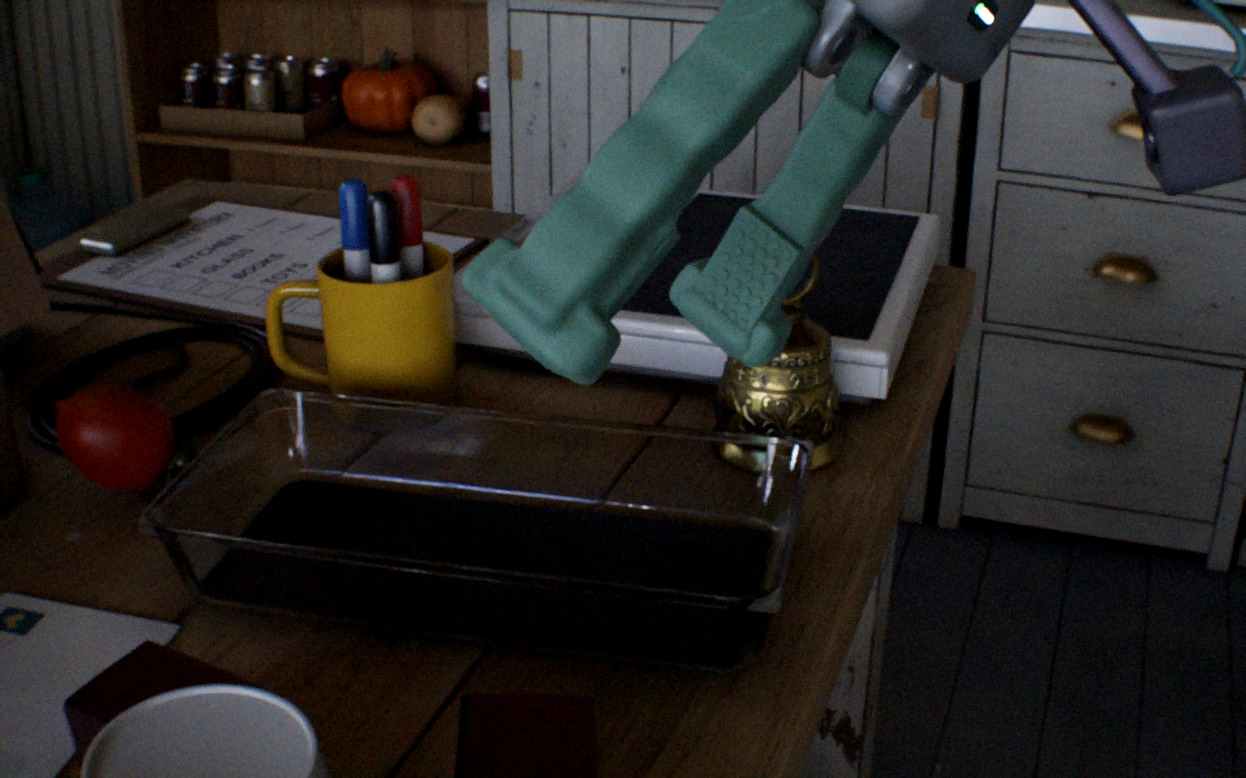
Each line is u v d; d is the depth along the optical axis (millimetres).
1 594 653
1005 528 2367
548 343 292
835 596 679
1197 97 308
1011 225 2120
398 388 810
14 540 699
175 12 2916
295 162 3155
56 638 619
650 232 296
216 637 631
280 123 2786
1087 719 1892
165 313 975
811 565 704
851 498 766
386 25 2945
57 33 3244
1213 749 1825
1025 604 2156
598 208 289
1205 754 1817
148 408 726
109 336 948
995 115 2060
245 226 1151
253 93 2819
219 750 397
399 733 575
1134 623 2107
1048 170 2067
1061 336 2167
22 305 664
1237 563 2256
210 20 3044
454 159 2665
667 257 965
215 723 409
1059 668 2002
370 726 579
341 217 805
